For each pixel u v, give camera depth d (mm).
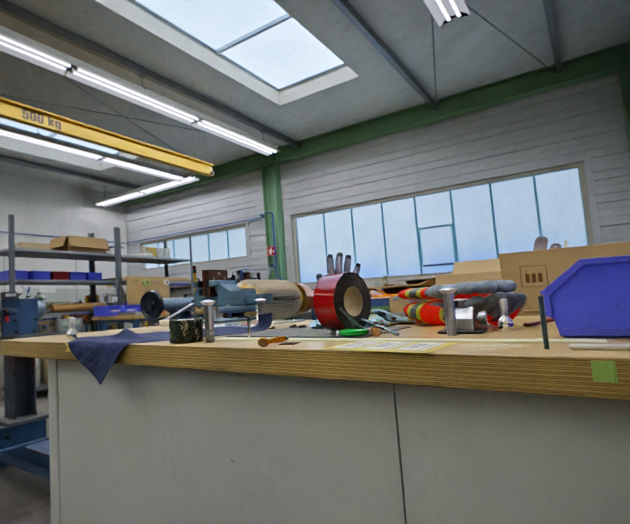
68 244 4234
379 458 563
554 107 5232
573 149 5107
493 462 486
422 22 4194
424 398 532
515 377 436
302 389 634
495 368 447
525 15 4164
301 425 633
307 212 7255
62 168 7959
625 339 515
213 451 731
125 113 5840
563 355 418
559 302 564
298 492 632
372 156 6573
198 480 749
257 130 6632
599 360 398
